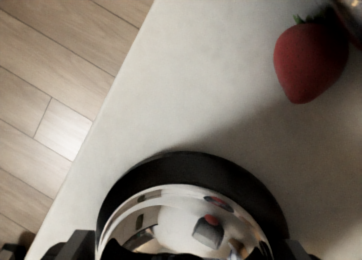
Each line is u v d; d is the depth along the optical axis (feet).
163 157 0.533
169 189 0.484
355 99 0.487
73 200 0.595
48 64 3.127
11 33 3.111
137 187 0.536
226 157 0.535
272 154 0.523
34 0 3.009
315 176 0.521
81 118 3.202
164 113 0.534
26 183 3.455
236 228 0.455
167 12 0.498
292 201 0.535
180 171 0.522
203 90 0.516
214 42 0.498
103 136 0.558
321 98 0.493
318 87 0.415
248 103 0.511
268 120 0.512
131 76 0.528
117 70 3.043
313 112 0.499
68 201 0.597
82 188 0.587
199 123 0.529
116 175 0.571
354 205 0.522
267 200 0.520
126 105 0.540
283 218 0.529
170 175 0.523
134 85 0.531
